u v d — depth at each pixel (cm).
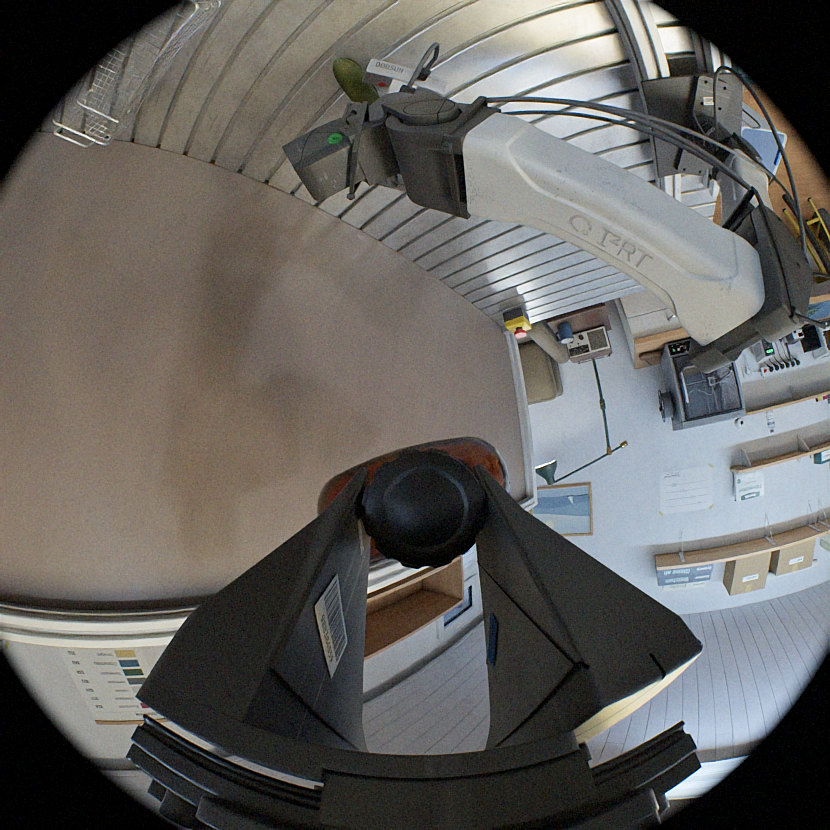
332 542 5.5
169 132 14.8
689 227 7.6
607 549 163.0
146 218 18.2
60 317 11.3
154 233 19.5
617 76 11.0
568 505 189.2
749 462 88.9
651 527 142.9
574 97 17.3
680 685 52.0
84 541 11.7
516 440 87.0
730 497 102.8
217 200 25.9
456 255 58.8
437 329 62.2
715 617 82.0
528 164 9.7
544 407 211.1
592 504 176.4
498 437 76.6
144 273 19.3
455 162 12.4
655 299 108.8
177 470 21.6
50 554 8.0
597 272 60.7
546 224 12.9
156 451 20.1
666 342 111.2
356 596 6.6
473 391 69.7
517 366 93.4
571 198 10.1
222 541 23.6
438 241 53.3
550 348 166.2
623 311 128.3
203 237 24.9
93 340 15.0
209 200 24.9
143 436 19.2
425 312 59.8
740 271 6.1
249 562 25.3
